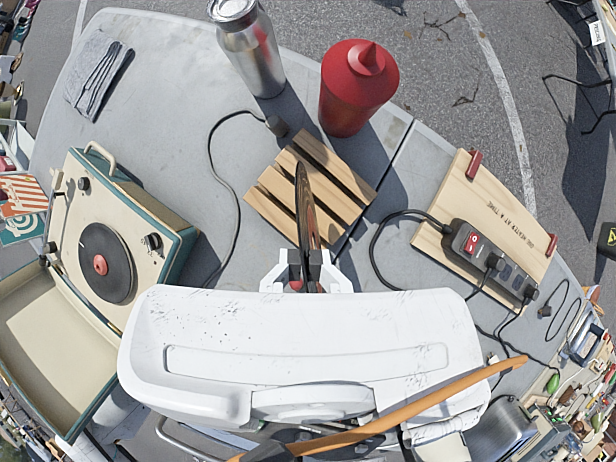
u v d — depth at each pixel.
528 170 1.105
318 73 0.386
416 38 1.016
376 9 0.994
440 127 1.092
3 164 0.598
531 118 1.053
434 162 0.405
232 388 0.088
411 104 1.079
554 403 0.522
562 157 1.077
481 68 1.024
